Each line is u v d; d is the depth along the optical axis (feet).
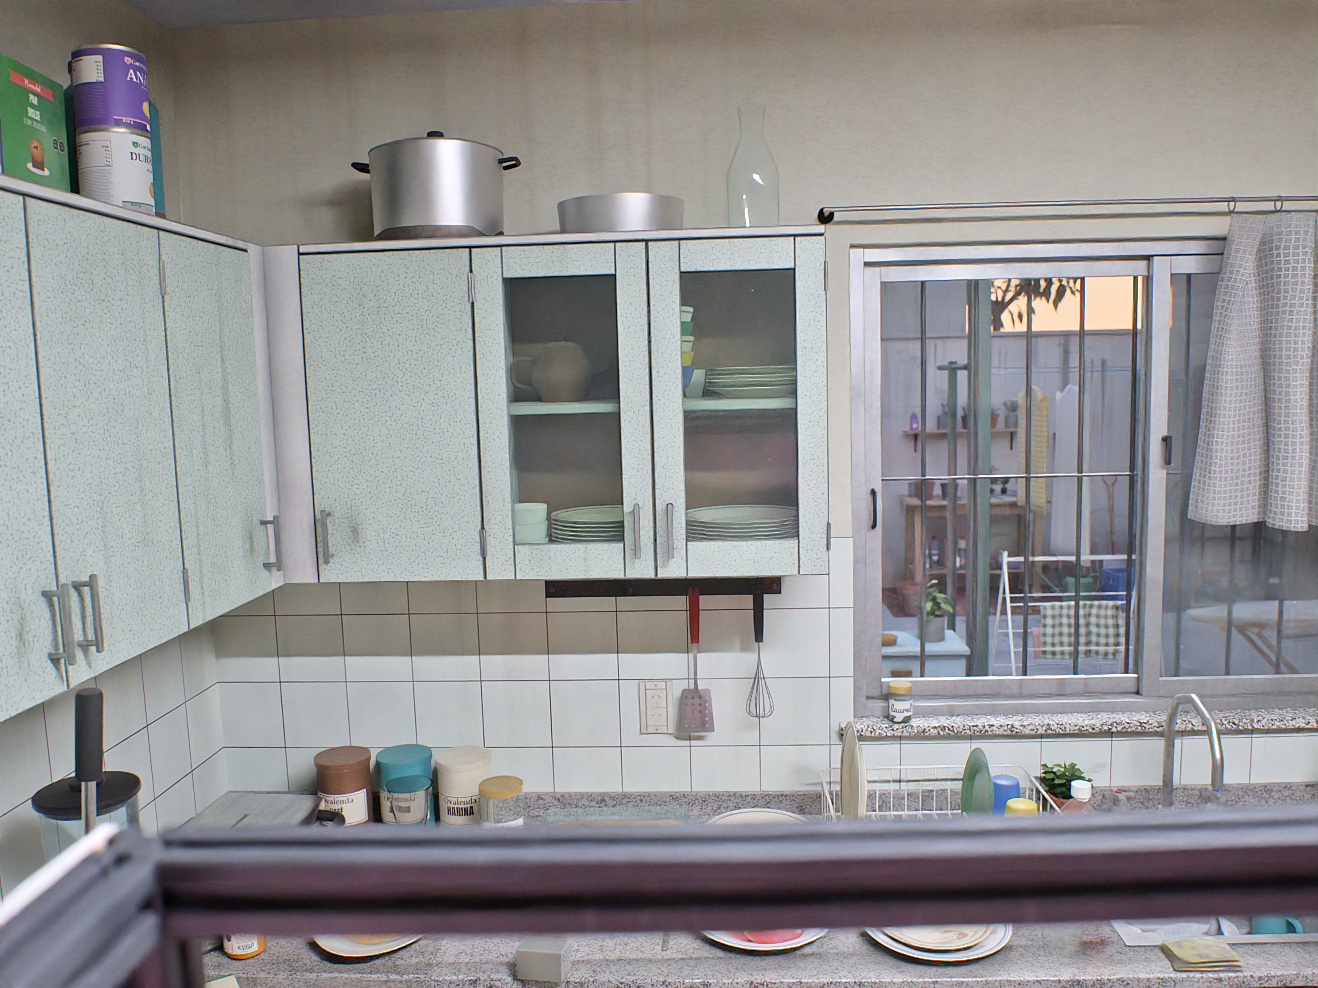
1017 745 7.258
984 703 7.356
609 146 6.945
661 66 6.865
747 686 7.310
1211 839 1.149
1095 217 6.830
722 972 5.405
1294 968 5.207
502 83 6.932
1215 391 6.695
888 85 6.802
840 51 6.793
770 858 1.156
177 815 6.894
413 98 6.975
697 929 1.167
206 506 5.354
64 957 0.990
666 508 6.159
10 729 5.262
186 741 7.046
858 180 6.885
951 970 5.348
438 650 7.400
